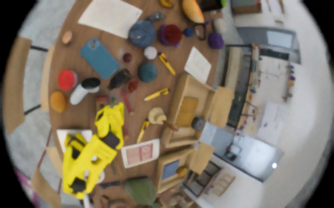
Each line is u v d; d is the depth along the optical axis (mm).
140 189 459
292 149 962
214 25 525
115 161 414
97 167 144
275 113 1462
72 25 165
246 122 1943
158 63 418
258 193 1302
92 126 323
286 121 1222
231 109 1863
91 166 134
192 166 1042
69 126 261
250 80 1547
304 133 757
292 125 1078
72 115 264
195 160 1029
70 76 194
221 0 320
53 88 195
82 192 107
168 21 374
